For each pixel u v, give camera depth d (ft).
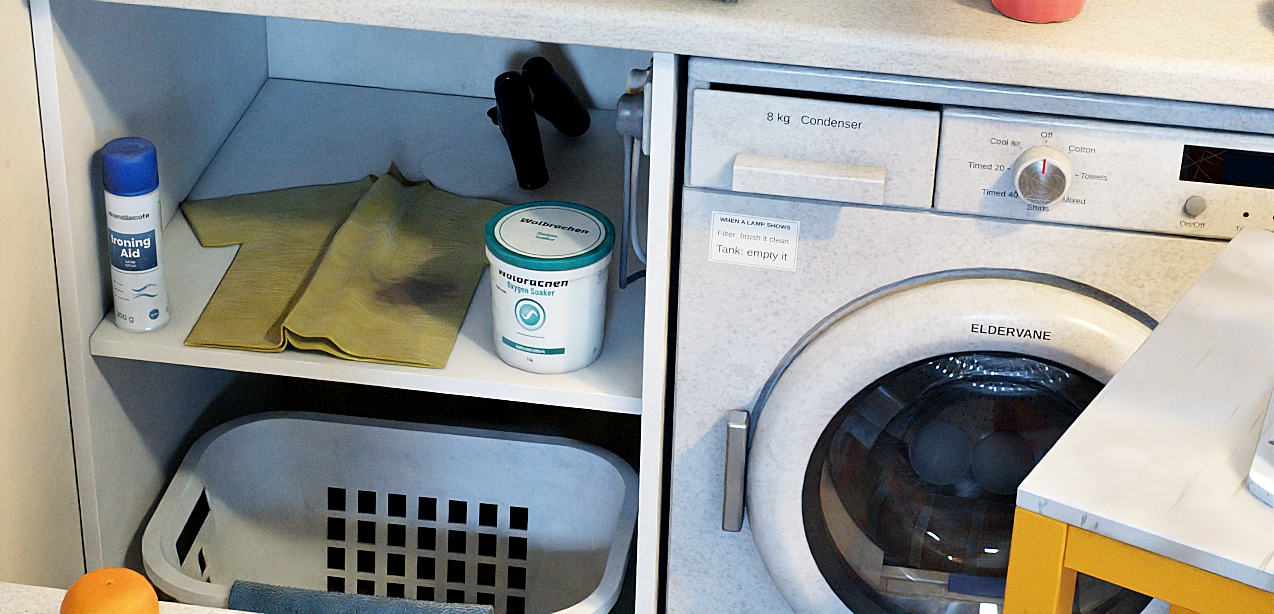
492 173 9.029
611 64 9.434
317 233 8.570
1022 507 5.411
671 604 8.103
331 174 8.988
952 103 7.095
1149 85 6.852
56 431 7.962
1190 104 6.989
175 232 8.587
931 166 7.189
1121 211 7.164
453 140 9.248
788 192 7.205
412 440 9.095
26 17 7.359
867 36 6.925
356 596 8.184
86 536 8.287
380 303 8.174
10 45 7.260
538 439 9.057
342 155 9.119
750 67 7.138
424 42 9.512
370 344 7.955
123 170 7.726
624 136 7.797
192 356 7.943
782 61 6.989
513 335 7.824
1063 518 5.367
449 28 7.100
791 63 6.989
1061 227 7.235
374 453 9.134
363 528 9.984
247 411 9.863
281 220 8.649
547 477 9.074
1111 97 7.015
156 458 8.786
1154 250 7.221
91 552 8.316
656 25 6.997
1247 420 5.646
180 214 8.699
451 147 9.198
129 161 7.716
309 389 10.366
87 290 7.917
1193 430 5.604
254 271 8.340
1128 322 7.270
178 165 8.692
